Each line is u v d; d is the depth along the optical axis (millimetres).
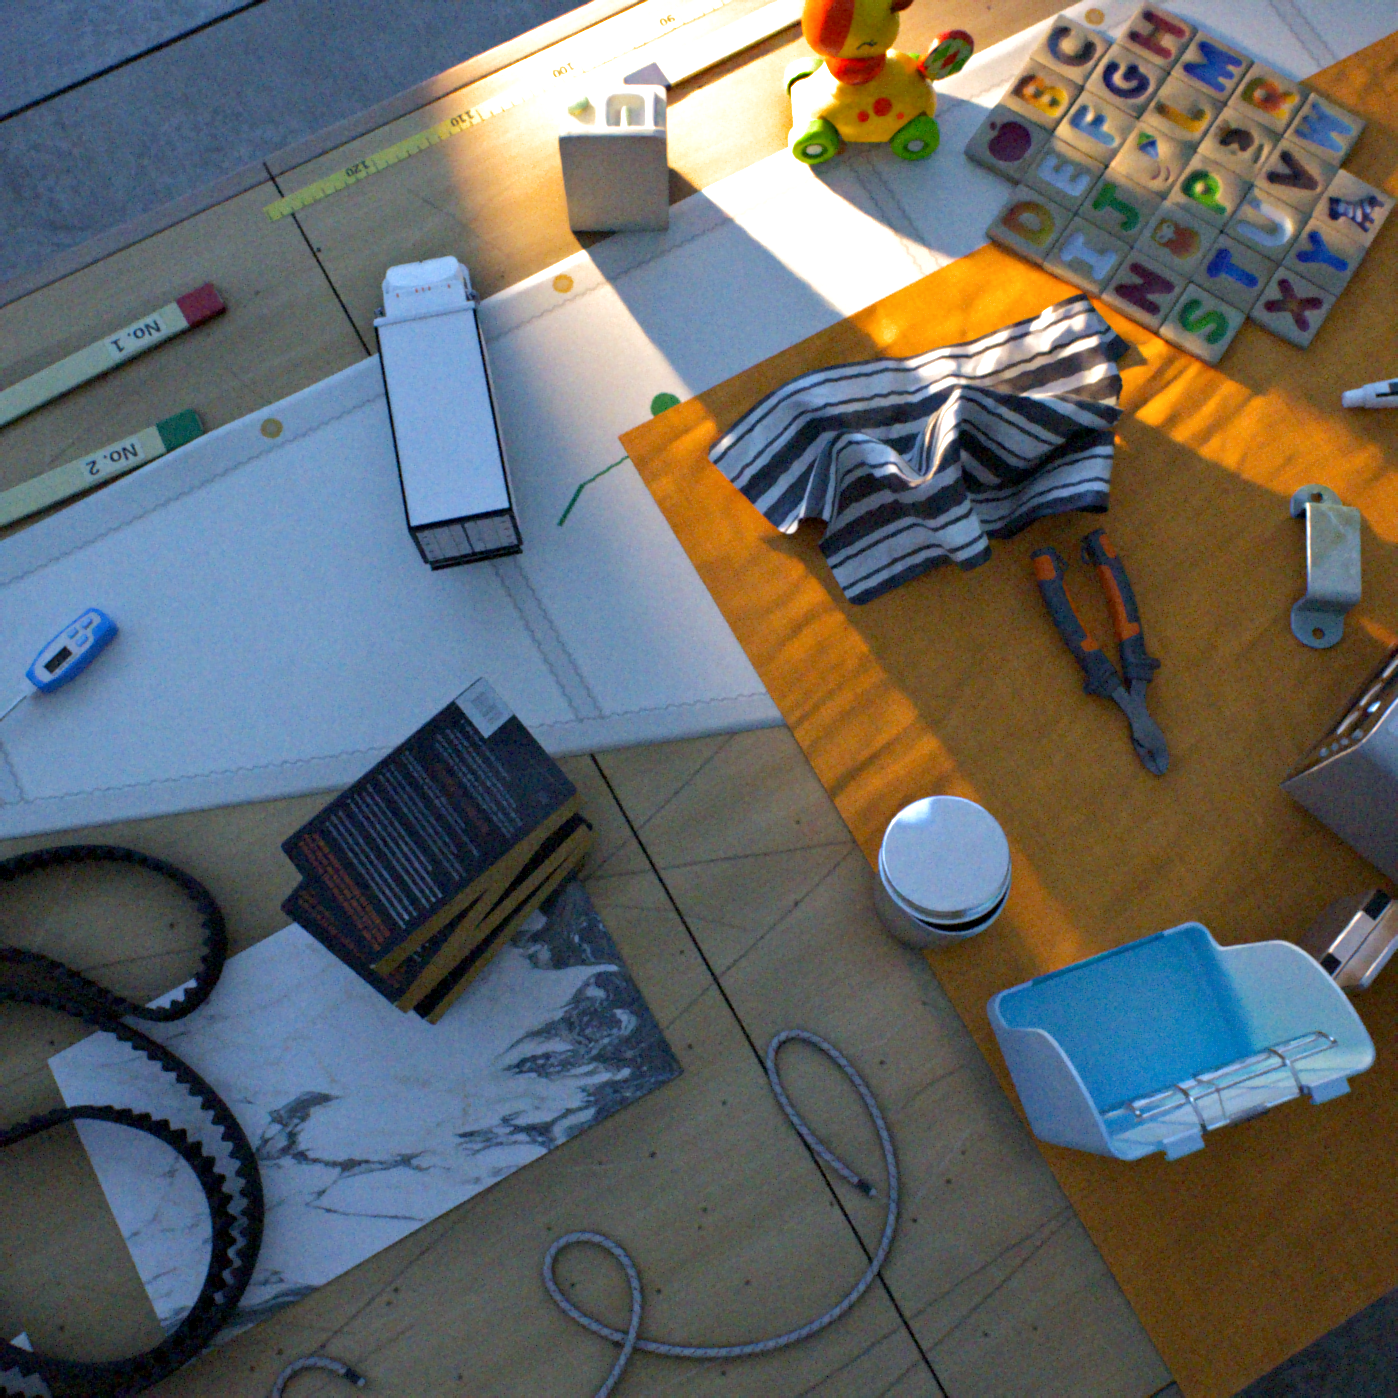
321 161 1265
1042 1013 1073
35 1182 1045
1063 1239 1039
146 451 1186
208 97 2209
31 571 1165
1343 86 1288
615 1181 1048
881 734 1133
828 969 1088
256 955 1087
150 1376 995
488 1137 1054
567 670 1146
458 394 1096
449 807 1000
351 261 1240
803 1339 1021
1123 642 1132
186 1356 985
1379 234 1250
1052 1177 1050
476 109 1279
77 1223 1038
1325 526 1140
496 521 1084
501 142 1271
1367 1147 1055
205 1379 1012
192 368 1213
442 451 1084
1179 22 1295
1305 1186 1048
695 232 1248
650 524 1179
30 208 2157
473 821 996
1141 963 1083
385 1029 1073
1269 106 1276
